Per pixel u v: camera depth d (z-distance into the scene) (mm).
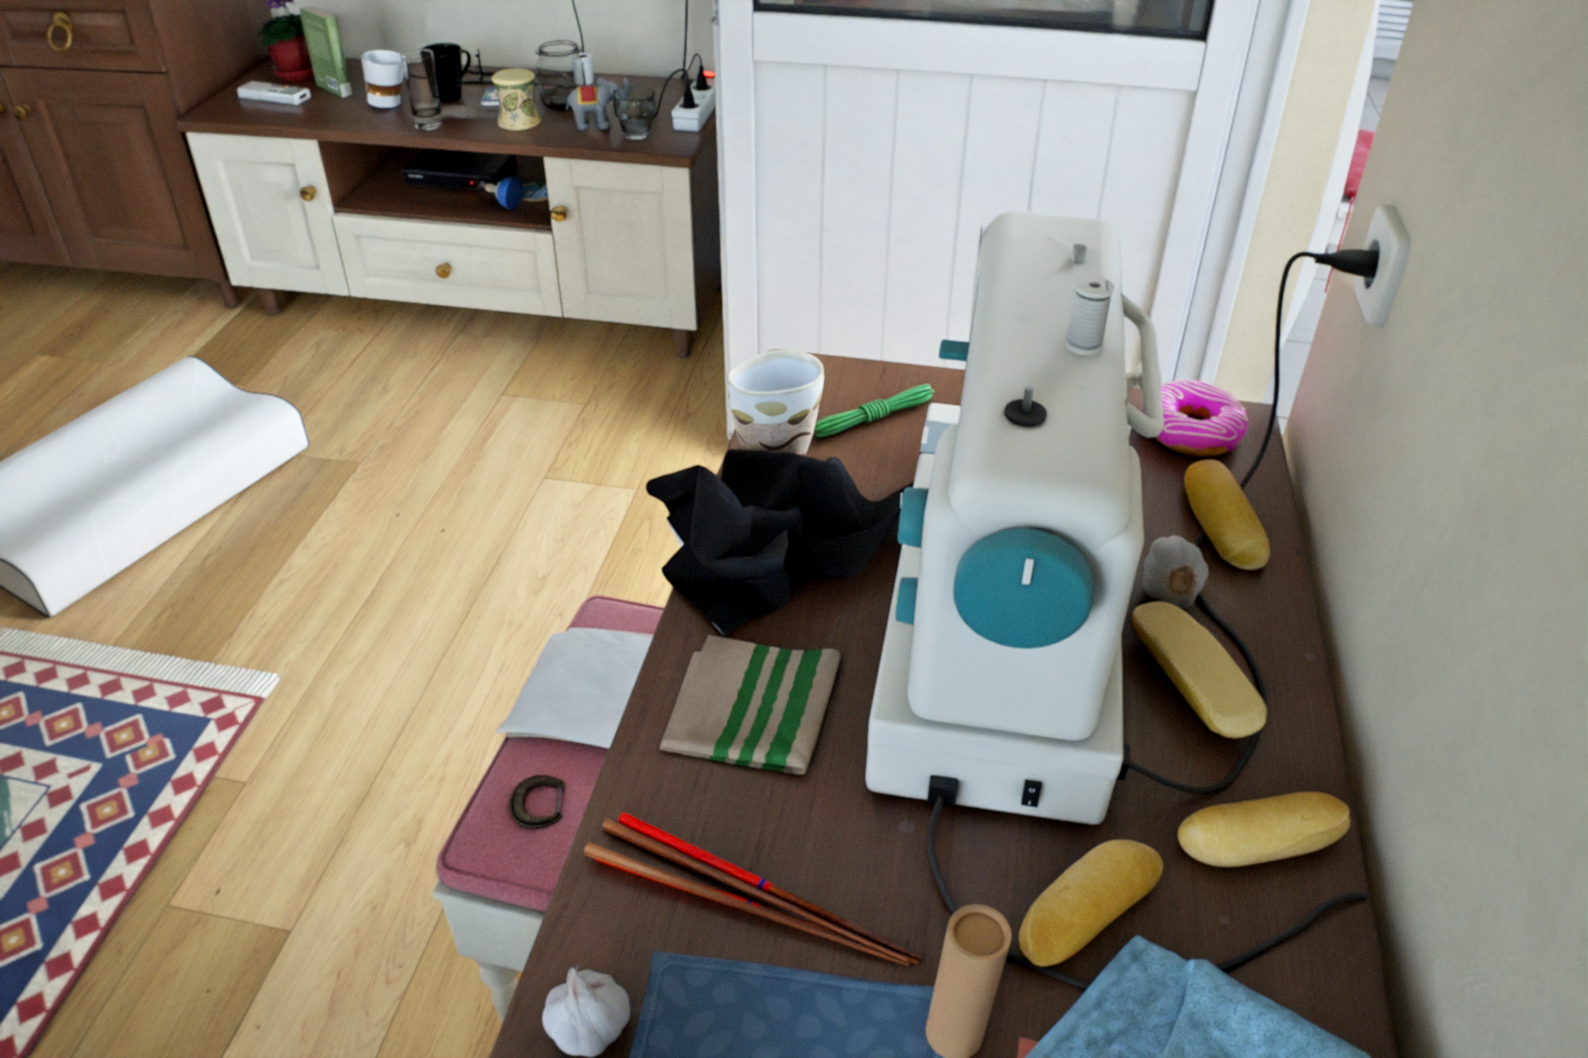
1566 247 678
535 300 2663
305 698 1950
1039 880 824
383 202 2647
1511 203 762
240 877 1689
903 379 1296
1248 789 883
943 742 820
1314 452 1163
